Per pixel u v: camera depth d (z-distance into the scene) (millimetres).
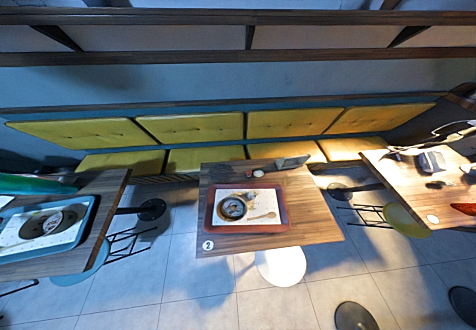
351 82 719
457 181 650
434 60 639
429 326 814
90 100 674
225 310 842
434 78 746
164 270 954
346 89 764
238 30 459
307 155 584
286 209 539
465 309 839
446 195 606
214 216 533
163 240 1064
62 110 682
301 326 807
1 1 353
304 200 582
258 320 819
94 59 499
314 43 520
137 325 800
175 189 1327
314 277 943
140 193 1296
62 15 334
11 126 702
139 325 800
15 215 525
